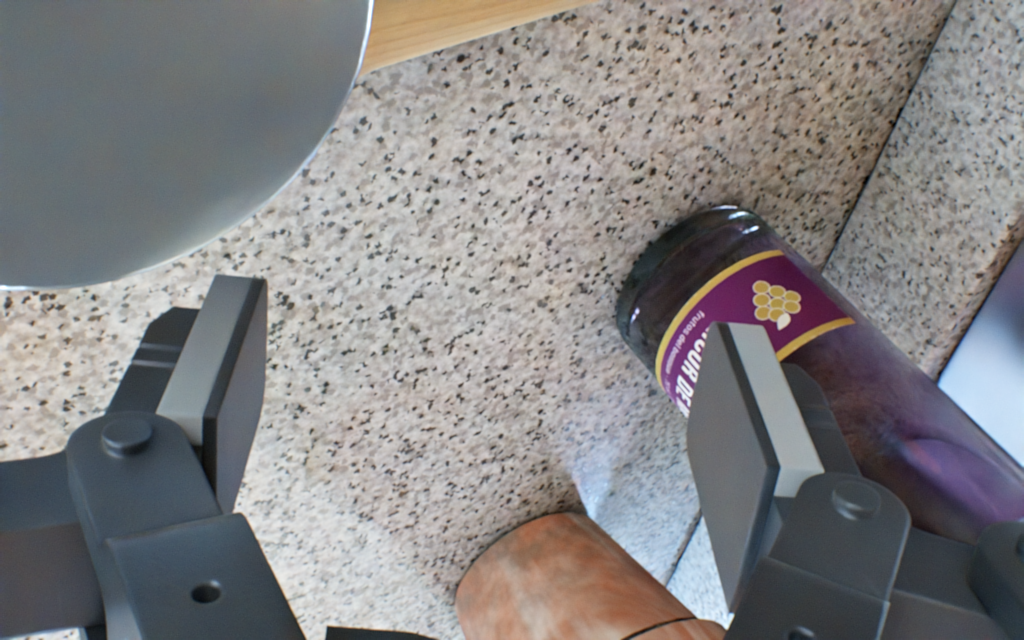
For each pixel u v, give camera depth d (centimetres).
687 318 46.4
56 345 37.2
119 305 37.4
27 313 35.9
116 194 9.8
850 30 46.4
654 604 53.9
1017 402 49.9
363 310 43.0
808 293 45.3
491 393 50.0
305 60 9.9
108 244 10.1
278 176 10.5
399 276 42.8
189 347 14.6
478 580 56.9
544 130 41.7
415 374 46.7
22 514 12.2
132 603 9.9
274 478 46.5
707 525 16.2
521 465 54.6
